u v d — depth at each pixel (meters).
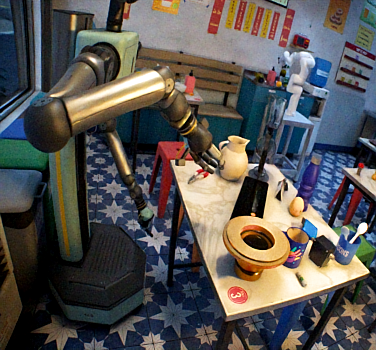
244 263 0.693
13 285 0.909
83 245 1.156
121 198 2.058
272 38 3.432
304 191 1.188
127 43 0.847
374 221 2.677
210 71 3.197
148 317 1.291
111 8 0.831
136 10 2.545
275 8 3.265
